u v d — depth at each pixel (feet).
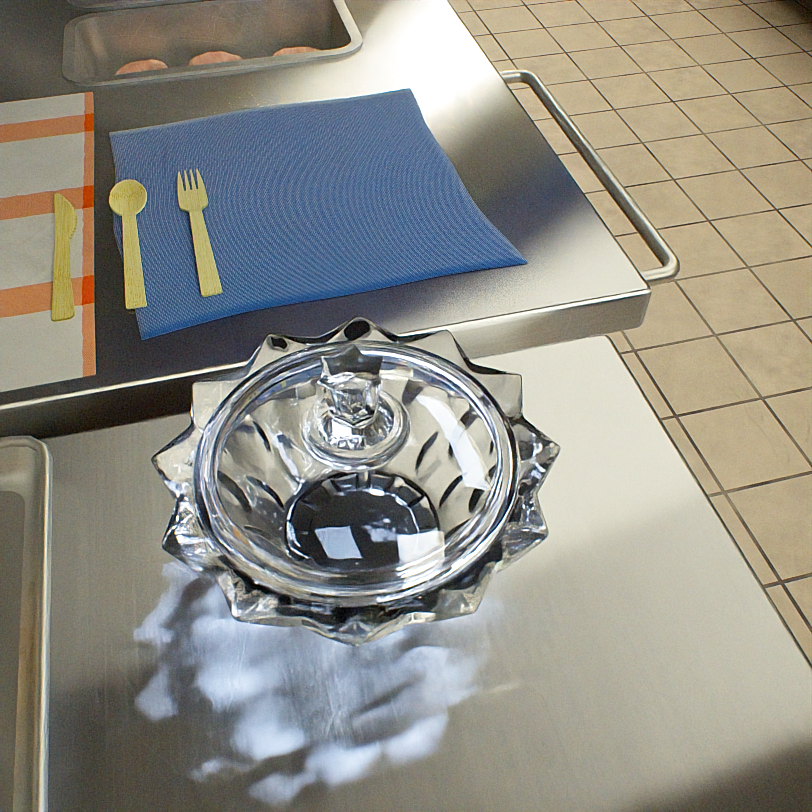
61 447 1.682
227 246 2.180
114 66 3.242
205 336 1.952
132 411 1.902
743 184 7.614
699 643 1.398
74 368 1.876
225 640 1.400
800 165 7.832
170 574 1.485
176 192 2.346
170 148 2.502
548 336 2.085
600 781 1.248
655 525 1.557
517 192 2.356
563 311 2.033
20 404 1.810
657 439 1.699
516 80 2.965
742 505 5.198
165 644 1.395
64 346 1.924
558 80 8.957
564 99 8.676
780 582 4.833
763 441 5.550
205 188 2.361
